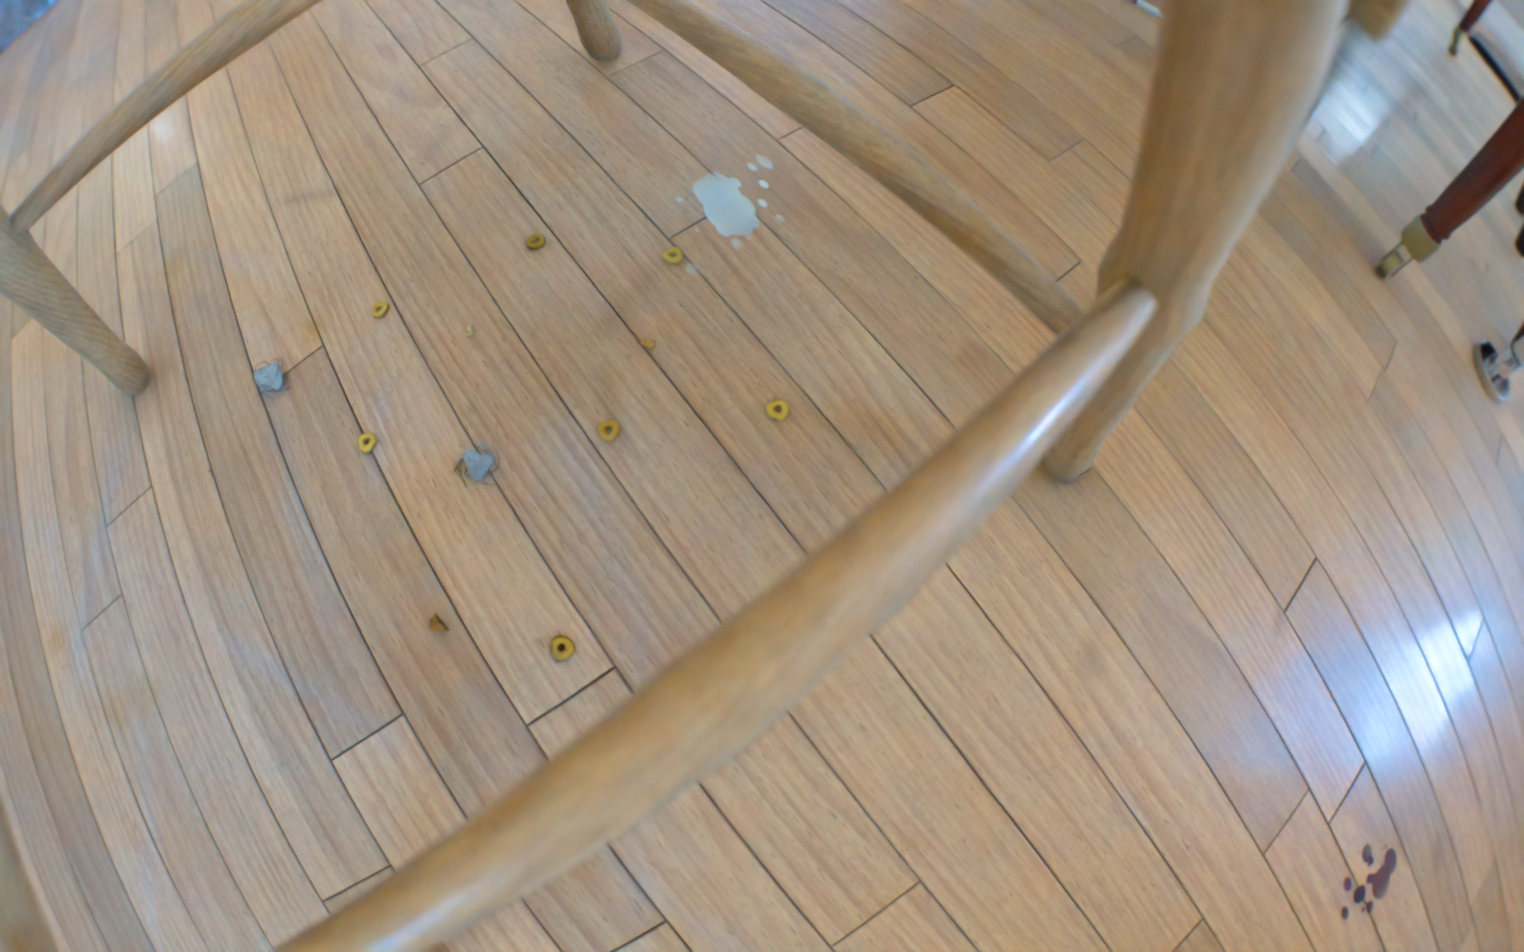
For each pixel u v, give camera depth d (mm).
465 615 339
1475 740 238
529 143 460
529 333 399
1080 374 158
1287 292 392
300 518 363
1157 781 282
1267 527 328
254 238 449
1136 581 325
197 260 447
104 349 342
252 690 325
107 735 311
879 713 312
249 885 280
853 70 477
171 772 304
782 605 141
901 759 302
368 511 363
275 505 367
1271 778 270
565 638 329
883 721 310
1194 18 90
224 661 331
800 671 136
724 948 271
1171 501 340
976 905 269
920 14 510
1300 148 455
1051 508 344
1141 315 167
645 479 363
